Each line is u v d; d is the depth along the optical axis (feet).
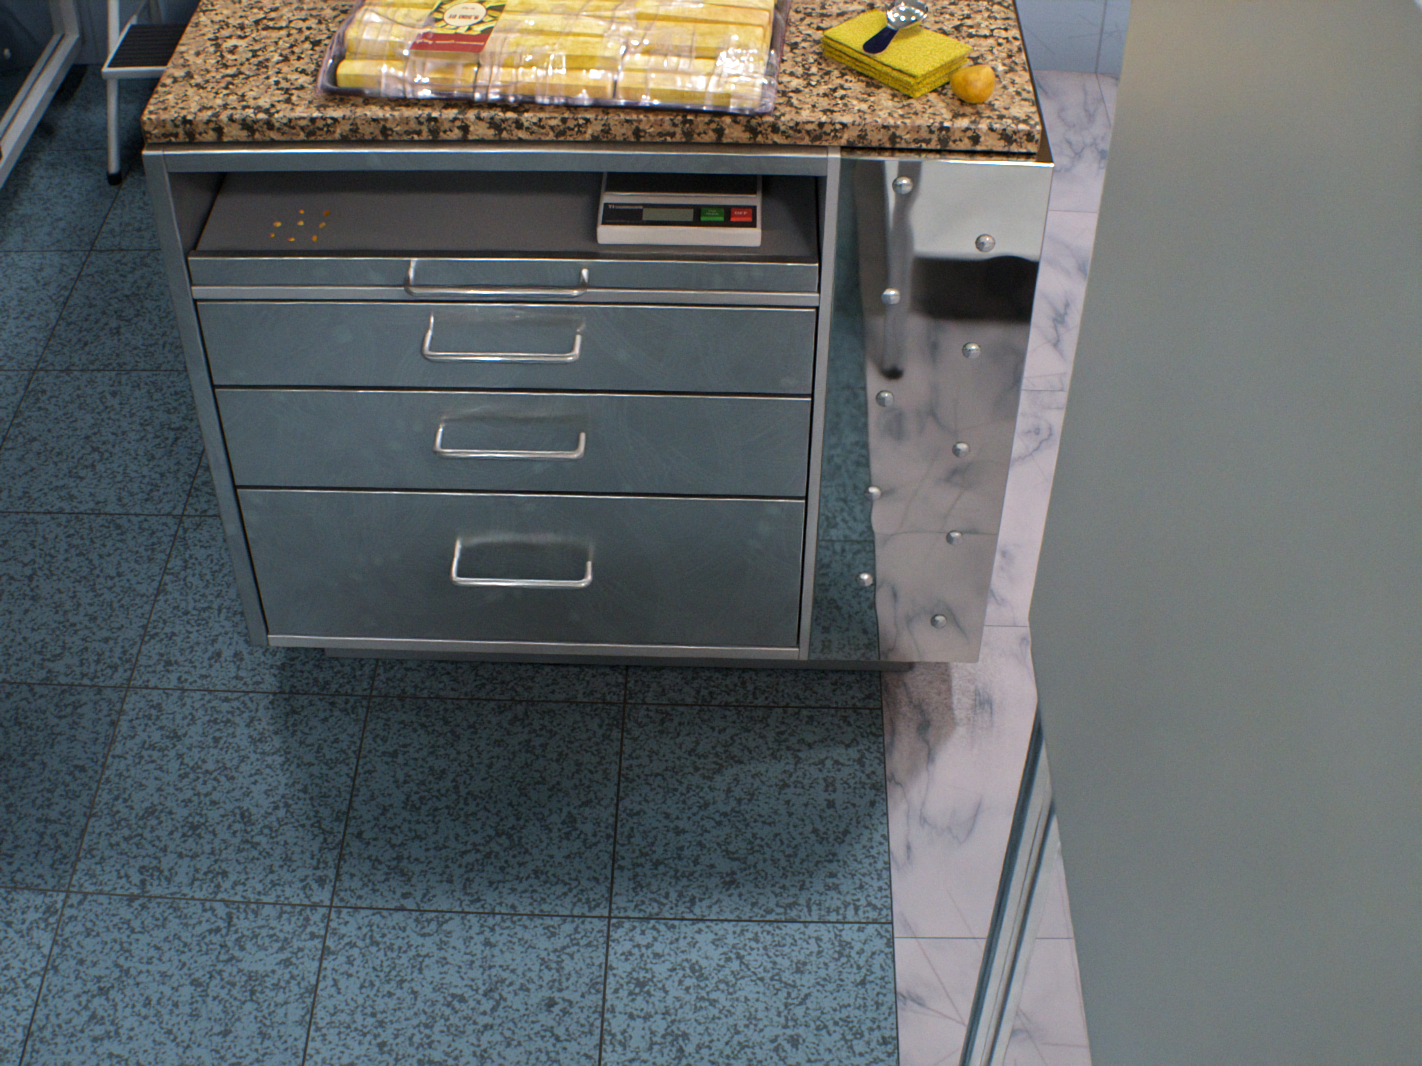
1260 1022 2.329
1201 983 2.627
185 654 7.905
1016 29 6.273
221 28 6.238
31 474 8.730
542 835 7.255
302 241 6.269
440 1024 6.622
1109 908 3.261
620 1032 6.617
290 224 6.344
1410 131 1.830
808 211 6.424
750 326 6.327
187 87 5.943
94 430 8.968
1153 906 2.935
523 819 7.310
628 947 6.885
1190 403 2.749
